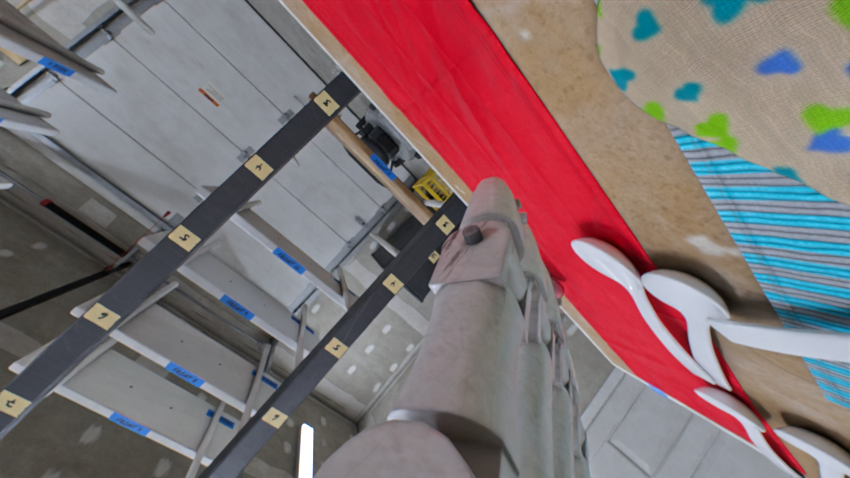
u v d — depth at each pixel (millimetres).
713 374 260
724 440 1582
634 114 136
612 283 282
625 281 245
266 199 3162
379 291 585
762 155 105
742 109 99
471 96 209
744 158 110
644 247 207
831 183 97
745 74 91
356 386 3729
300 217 3285
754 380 241
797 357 185
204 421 770
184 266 652
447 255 52
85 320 445
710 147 119
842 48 74
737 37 86
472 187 344
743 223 134
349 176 3413
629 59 112
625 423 1922
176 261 475
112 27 2647
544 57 146
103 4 2663
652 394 1925
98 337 452
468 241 51
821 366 169
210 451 717
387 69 266
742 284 170
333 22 269
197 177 2950
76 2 2606
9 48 503
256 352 3326
